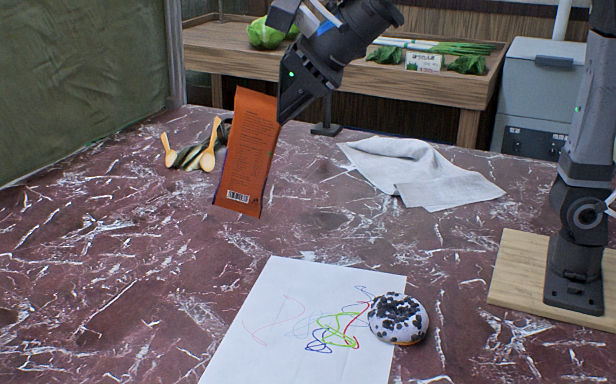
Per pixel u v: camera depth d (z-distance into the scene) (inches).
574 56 83.05
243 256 37.05
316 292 33.86
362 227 40.67
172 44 60.18
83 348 29.29
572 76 81.69
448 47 95.94
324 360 28.93
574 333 31.24
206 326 31.00
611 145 30.62
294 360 28.88
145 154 51.02
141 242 38.24
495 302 33.08
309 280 34.90
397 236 39.71
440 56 80.15
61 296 32.98
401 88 82.03
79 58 49.96
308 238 39.19
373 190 45.85
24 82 44.74
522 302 32.76
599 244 32.57
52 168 48.01
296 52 29.31
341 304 32.93
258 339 30.17
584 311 31.92
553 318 32.17
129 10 54.20
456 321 31.87
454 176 45.58
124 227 39.88
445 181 45.54
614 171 32.39
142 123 57.80
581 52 85.39
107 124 54.37
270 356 29.09
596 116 30.03
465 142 82.48
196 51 91.85
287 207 43.00
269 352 29.34
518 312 32.71
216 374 27.91
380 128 115.66
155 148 52.26
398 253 37.82
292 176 47.76
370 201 44.18
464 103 79.61
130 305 32.41
